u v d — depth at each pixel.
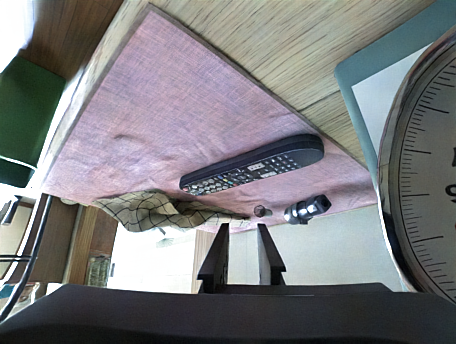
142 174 0.377
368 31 0.160
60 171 0.377
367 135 0.153
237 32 0.168
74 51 1.060
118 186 0.423
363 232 0.484
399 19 0.151
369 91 0.153
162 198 0.448
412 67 0.125
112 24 0.164
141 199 0.468
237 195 0.443
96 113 0.250
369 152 0.152
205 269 0.074
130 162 0.343
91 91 0.221
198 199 0.469
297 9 0.151
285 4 0.149
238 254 0.710
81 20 0.926
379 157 0.138
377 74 0.149
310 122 0.252
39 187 0.445
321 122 0.252
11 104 0.997
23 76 1.064
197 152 0.312
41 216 2.242
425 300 0.055
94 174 0.383
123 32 0.169
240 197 0.452
